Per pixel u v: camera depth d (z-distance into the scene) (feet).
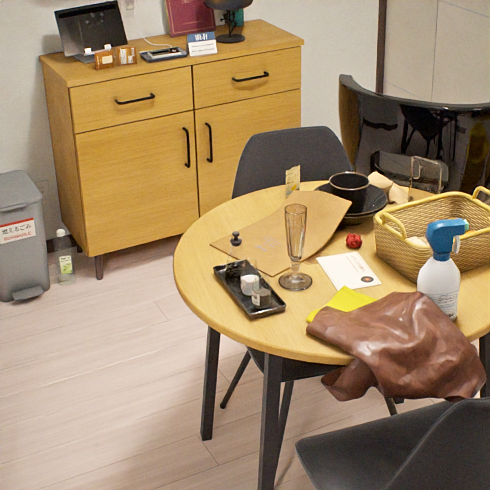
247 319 6.068
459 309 6.105
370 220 7.281
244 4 10.546
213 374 8.112
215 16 11.550
